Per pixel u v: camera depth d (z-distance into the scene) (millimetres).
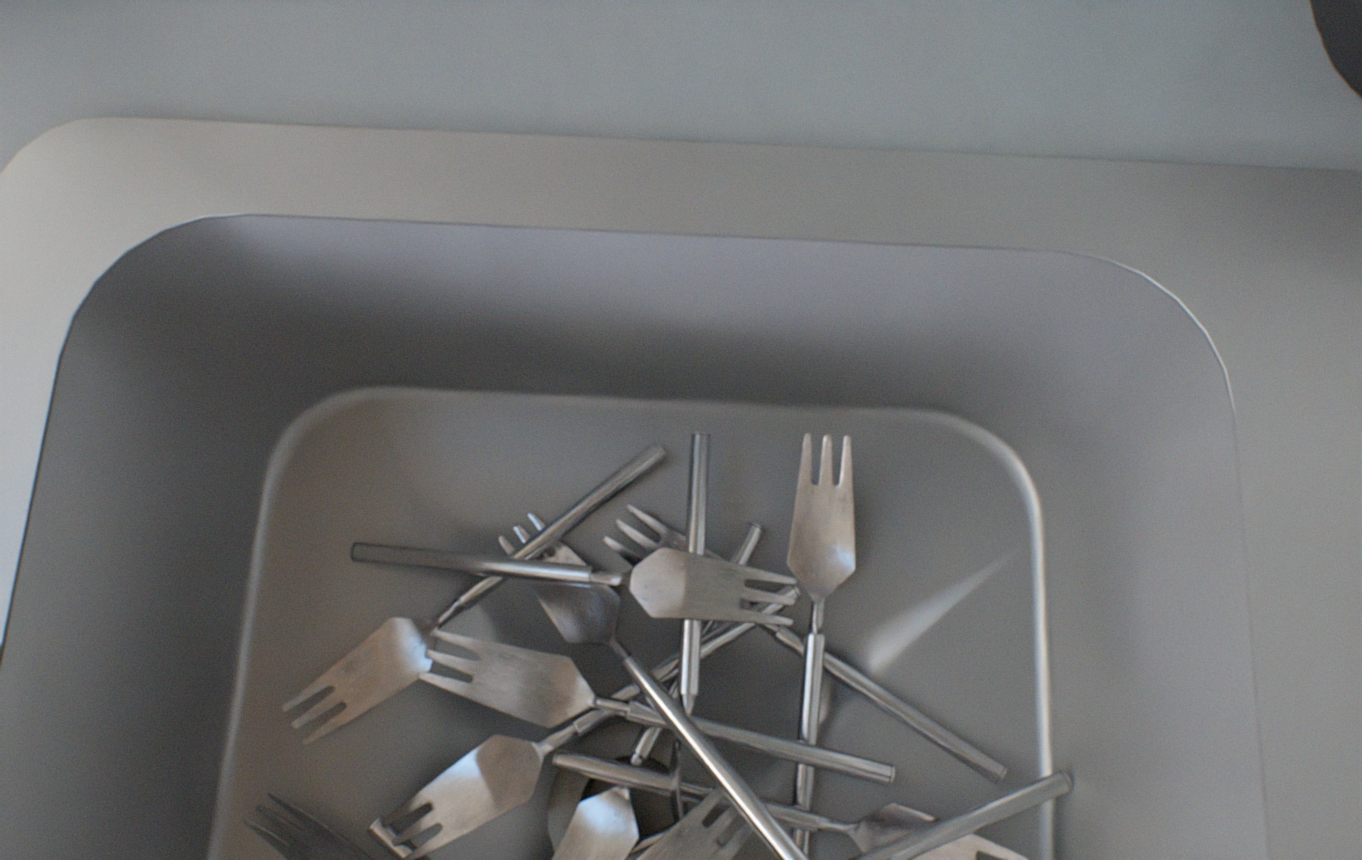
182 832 408
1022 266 341
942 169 336
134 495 366
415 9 353
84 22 353
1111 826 380
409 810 411
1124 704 376
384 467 468
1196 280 326
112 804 360
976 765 430
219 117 344
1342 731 294
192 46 350
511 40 350
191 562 407
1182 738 335
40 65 349
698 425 472
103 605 350
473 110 344
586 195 334
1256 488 310
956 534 460
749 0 353
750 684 445
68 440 329
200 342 387
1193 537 336
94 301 332
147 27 352
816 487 445
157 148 339
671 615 418
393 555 447
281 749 440
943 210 332
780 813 415
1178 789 336
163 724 391
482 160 337
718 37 350
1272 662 298
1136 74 346
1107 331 361
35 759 319
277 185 336
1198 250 329
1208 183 334
